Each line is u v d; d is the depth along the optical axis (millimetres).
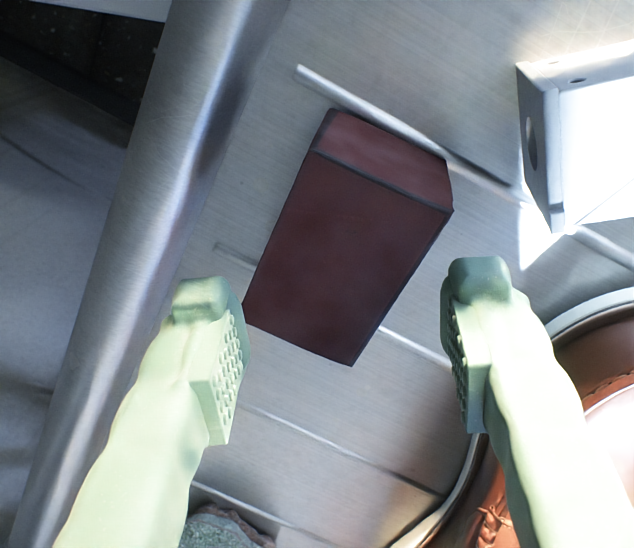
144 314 252
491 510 227
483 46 182
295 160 214
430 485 307
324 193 163
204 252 244
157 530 93
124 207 215
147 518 91
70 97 1041
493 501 233
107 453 104
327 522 341
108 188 873
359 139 181
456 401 270
